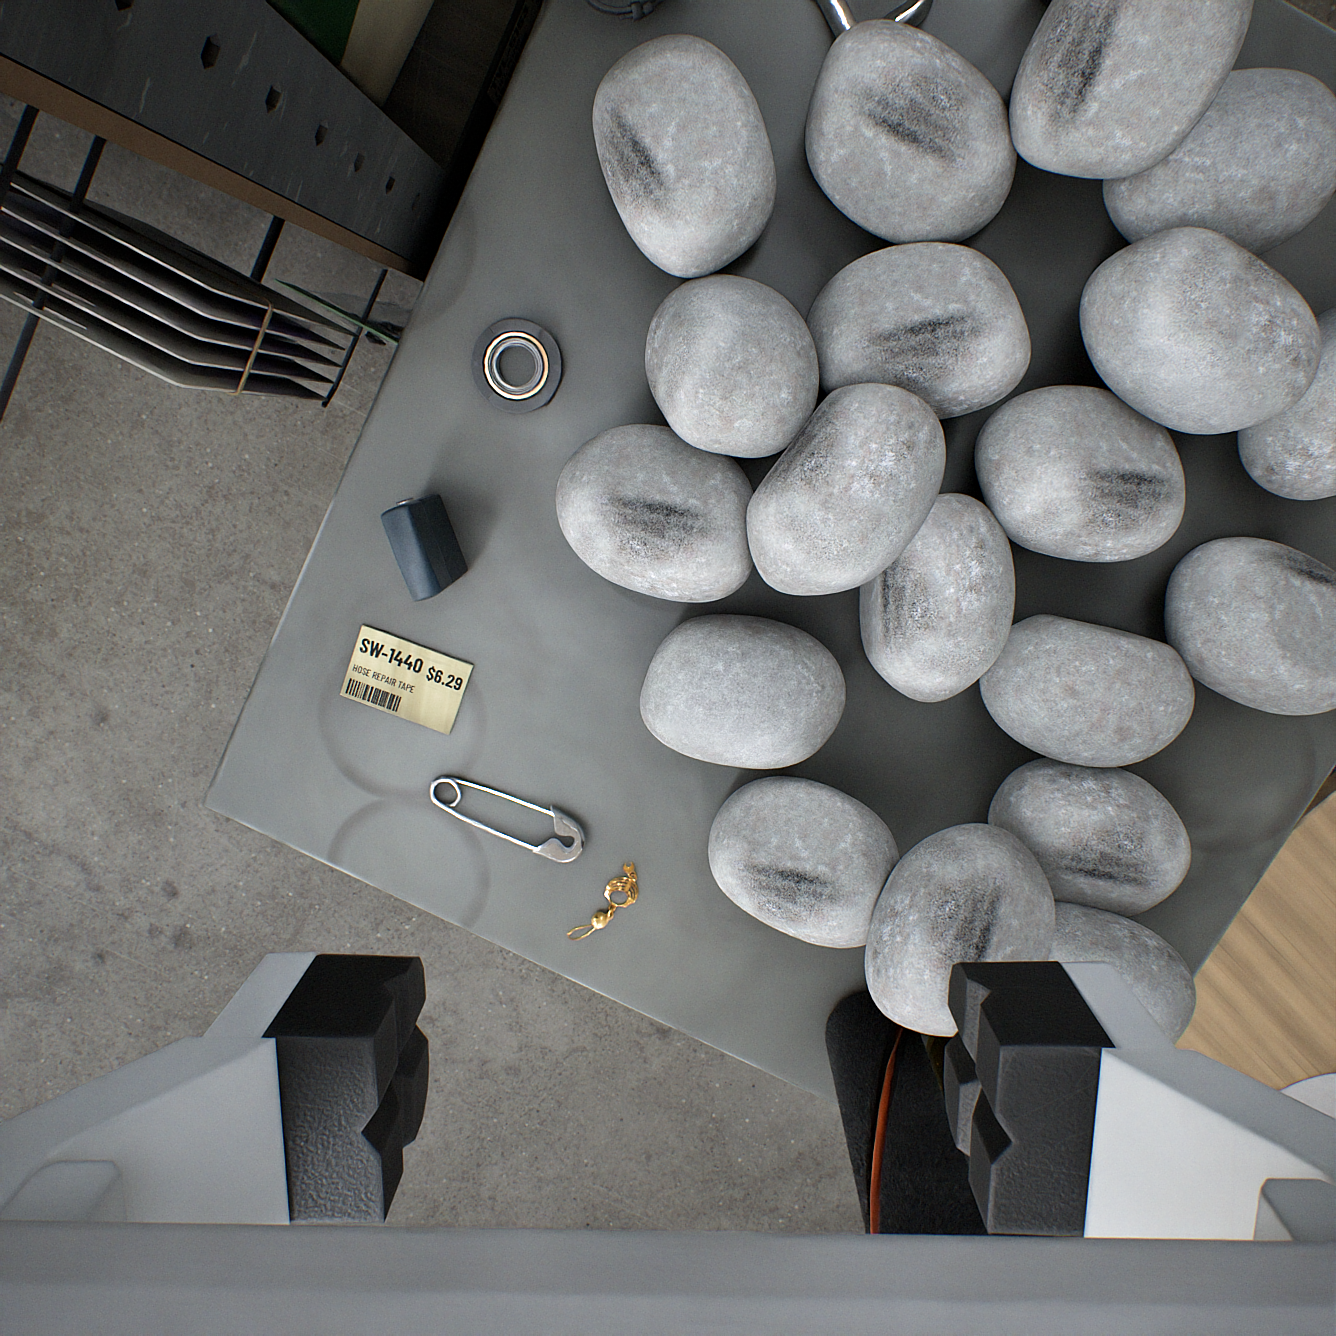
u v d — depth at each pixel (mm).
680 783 501
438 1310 52
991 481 419
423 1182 1493
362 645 489
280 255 1244
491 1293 53
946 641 422
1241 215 392
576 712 495
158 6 222
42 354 1274
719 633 443
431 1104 1468
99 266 410
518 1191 1492
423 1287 54
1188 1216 83
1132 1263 56
